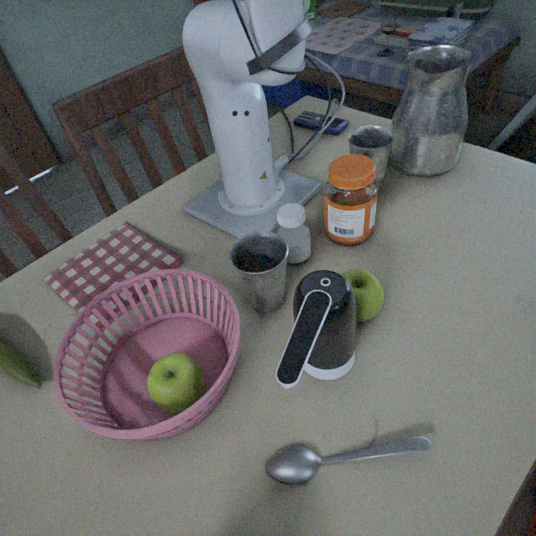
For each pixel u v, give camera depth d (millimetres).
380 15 2232
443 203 691
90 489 454
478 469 415
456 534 382
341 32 2106
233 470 447
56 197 2255
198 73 574
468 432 440
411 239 645
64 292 665
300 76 2196
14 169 896
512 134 2017
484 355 497
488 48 1842
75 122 937
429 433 445
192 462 459
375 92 1870
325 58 1996
